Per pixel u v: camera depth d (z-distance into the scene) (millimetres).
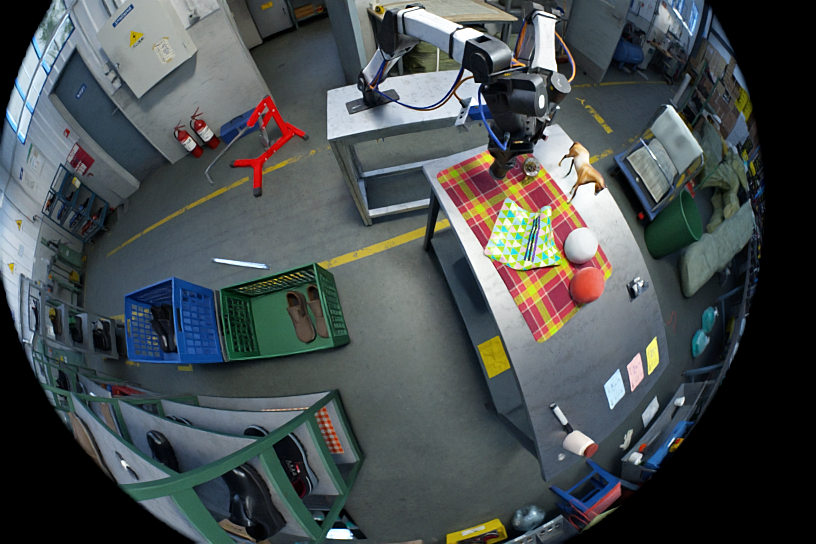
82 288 1450
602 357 342
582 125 1636
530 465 556
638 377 252
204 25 1181
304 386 1018
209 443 293
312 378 1041
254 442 304
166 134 1800
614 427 197
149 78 1134
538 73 477
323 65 2501
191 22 1103
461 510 454
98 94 976
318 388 1010
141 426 251
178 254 1517
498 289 497
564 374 356
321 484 409
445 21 354
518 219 556
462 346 1045
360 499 592
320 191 1609
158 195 1918
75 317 647
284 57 2857
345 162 894
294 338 1150
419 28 386
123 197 2034
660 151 927
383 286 1258
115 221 1912
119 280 1456
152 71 1107
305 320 1134
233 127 1942
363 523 450
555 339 408
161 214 1770
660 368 219
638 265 423
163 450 200
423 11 380
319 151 1791
